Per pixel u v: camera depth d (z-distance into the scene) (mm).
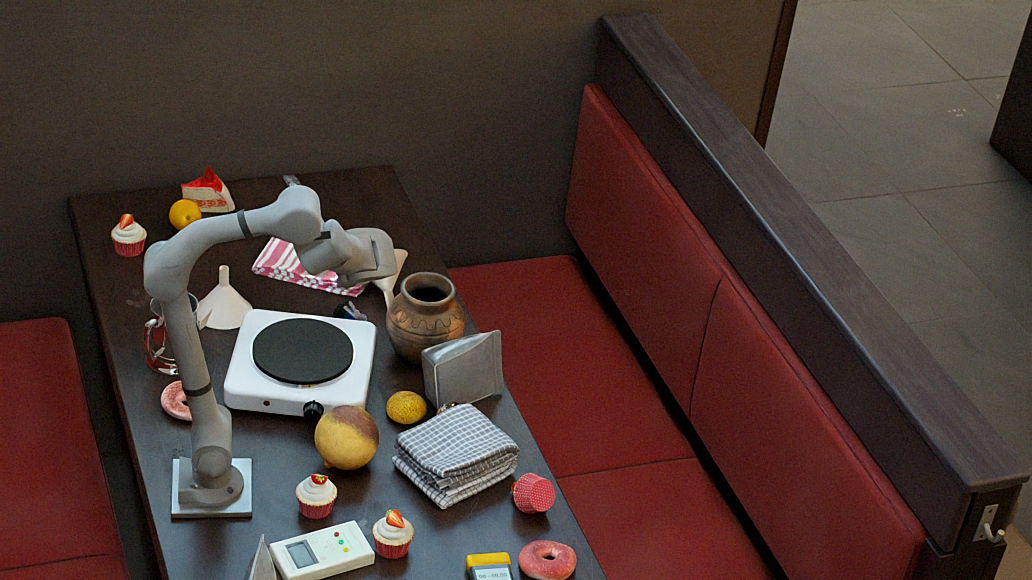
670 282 3466
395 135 3737
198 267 3402
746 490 3258
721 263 3292
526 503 2902
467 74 3703
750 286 3217
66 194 3552
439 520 2905
